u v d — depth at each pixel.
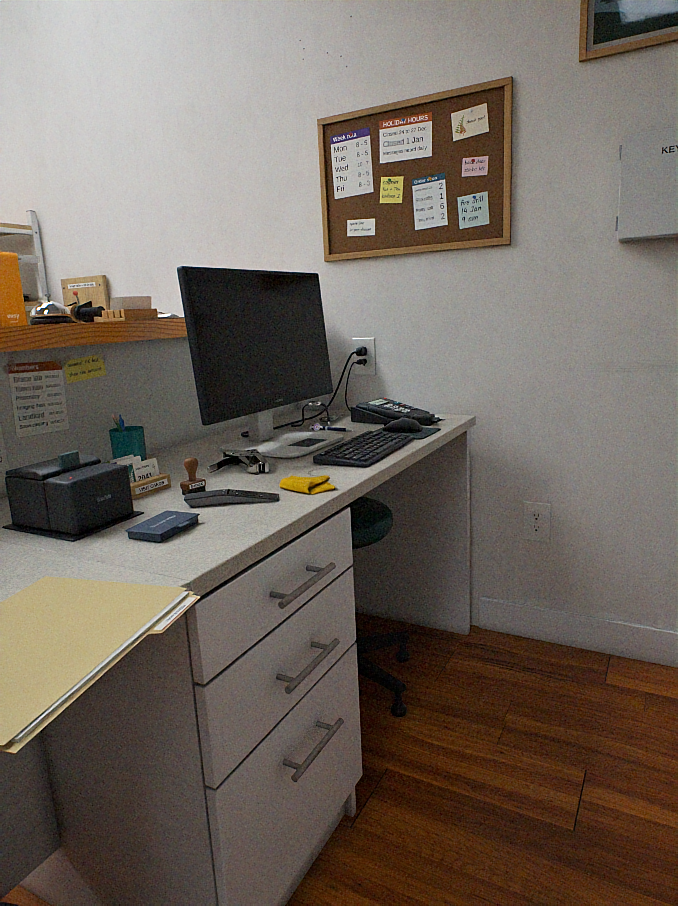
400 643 1.930
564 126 1.677
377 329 2.063
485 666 1.883
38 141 2.612
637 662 1.865
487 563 2.056
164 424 1.631
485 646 1.993
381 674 1.700
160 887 0.988
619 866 1.198
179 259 2.392
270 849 1.015
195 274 1.335
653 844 1.242
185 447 1.647
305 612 1.068
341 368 2.159
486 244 1.824
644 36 1.547
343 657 1.208
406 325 2.012
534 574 1.987
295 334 1.652
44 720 0.533
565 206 1.717
